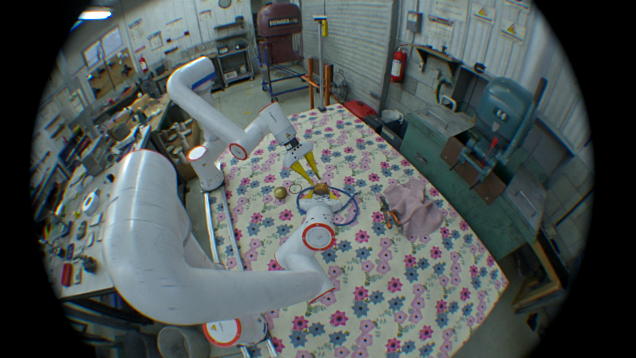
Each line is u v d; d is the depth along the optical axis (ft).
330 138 4.097
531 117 1.195
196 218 5.494
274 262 2.389
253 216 2.880
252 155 3.838
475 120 2.211
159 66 9.681
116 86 8.603
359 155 3.706
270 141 4.119
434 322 1.645
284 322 1.855
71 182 2.836
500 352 1.799
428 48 4.391
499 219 2.224
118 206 0.455
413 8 4.338
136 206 0.496
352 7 6.608
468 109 4.176
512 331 2.059
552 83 1.492
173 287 0.449
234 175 3.483
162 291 0.411
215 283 0.626
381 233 2.600
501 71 2.889
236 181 3.379
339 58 9.522
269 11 6.878
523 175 2.241
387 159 3.608
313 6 9.106
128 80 9.054
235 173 3.517
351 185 3.216
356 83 9.131
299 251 1.512
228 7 9.581
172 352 2.296
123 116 4.018
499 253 2.248
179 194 5.597
